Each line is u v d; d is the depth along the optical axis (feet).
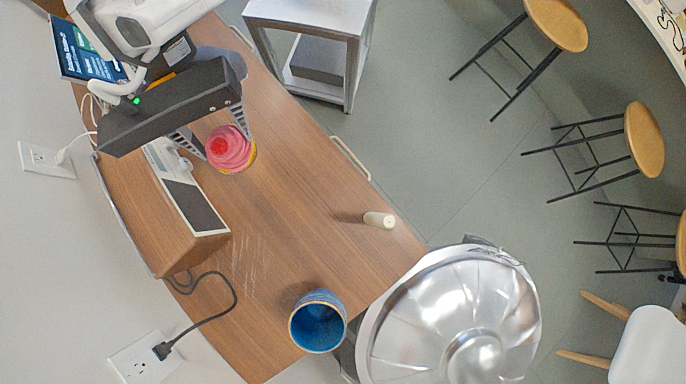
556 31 2.292
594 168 3.623
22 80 0.988
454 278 1.703
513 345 1.558
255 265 1.384
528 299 1.674
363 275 1.384
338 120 4.301
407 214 4.103
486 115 4.356
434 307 1.637
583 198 4.165
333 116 4.310
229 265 1.381
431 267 1.830
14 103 0.869
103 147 0.492
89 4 0.329
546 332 3.797
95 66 1.172
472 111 4.361
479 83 4.445
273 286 1.369
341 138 4.259
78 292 0.781
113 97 0.423
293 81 3.869
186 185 1.251
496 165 4.230
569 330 3.787
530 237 4.058
